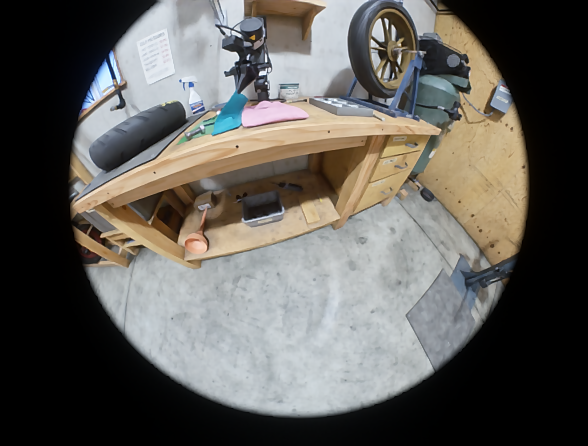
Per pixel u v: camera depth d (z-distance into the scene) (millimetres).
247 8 273
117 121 322
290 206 931
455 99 484
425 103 675
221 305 559
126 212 277
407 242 858
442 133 713
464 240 720
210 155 240
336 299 626
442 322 315
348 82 797
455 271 544
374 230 980
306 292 670
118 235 421
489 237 485
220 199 967
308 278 738
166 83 399
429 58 480
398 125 377
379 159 540
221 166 341
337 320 527
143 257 640
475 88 403
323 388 211
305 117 308
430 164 1208
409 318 432
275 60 572
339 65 687
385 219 1052
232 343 392
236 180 1067
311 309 589
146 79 312
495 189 450
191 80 421
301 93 773
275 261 823
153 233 411
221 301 579
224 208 903
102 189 124
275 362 339
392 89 546
